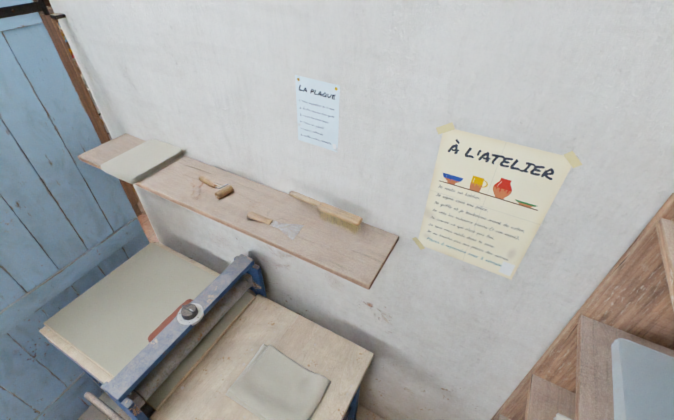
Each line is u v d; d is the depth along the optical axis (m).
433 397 1.674
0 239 1.451
